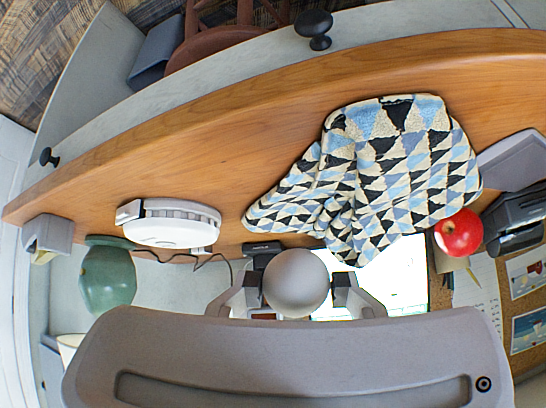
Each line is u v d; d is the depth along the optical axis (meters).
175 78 0.261
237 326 0.113
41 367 0.854
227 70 0.231
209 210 0.317
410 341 0.094
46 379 0.816
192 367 0.093
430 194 0.243
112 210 0.322
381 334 0.101
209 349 0.101
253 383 0.086
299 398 0.081
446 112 0.147
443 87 0.139
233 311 0.145
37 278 1.105
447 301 0.503
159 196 0.286
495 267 0.472
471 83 0.132
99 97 0.626
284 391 0.082
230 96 0.174
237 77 0.222
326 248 0.496
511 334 0.398
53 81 0.922
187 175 0.242
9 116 1.034
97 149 0.228
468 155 0.188
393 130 0.156
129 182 0.247
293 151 0.213
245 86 0.171
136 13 0.730
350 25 0.193
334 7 0.774
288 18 0.693
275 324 0.113
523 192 0.313
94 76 0.610
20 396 0.694
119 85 0.701
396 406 0.071
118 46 0.700
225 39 0.423
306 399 0.081
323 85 0.148
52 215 0.325
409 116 0.150
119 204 0.303
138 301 0.867
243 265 0.755
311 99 0.155
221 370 0.092
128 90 0.737
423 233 0.440
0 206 0.970
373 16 0.187
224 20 0.817
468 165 0.200
